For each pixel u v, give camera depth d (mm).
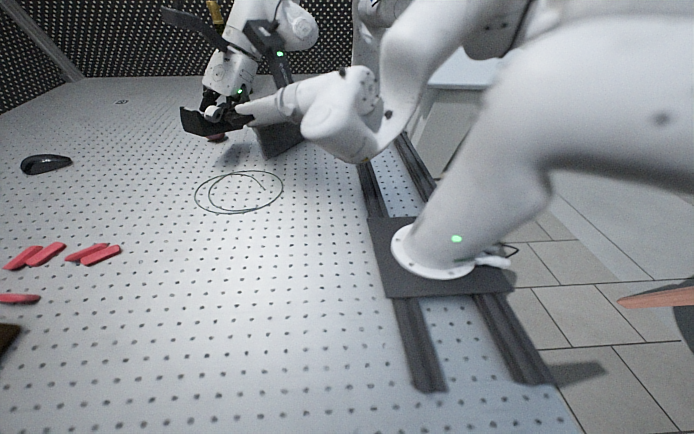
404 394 271
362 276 374
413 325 301
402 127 360
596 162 136
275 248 411
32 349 303
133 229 441
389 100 353
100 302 345
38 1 818
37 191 516
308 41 468
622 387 812
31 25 854
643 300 934
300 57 1018
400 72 302
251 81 490
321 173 561
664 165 123
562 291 1052
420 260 328
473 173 183
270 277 373
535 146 140
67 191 516
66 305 342
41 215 466
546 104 124
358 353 299
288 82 371
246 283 366
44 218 460
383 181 540
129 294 353
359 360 294
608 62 109
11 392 272
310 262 392
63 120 755
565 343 907
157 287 361
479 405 264
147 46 953
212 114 515
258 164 586
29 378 281
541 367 265
